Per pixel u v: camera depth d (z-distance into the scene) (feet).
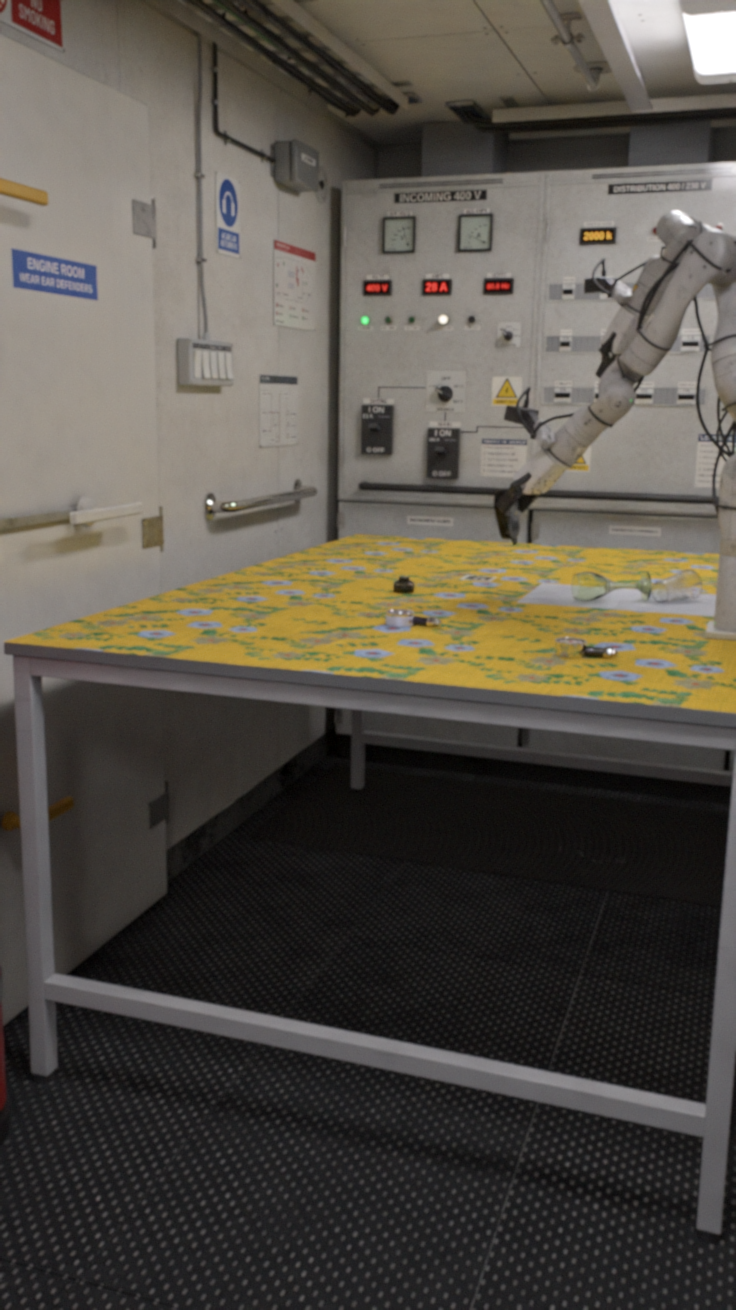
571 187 12.084
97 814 9.042
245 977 8.923
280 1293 5.827
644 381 12.230
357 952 9.349
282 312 11.994
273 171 11.485
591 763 12.079
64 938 8.748
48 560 8.130
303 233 12.375
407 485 13.056
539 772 13.532
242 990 8.729
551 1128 7.159
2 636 7.706
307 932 9.681
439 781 13.461
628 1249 6.170
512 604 8.439
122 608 8.029
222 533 11.115
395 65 10.865
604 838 11.801
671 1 9.066
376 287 12.898
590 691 5.959
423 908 10.168
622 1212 6.443
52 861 8.502
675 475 12.317
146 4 9.080
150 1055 7.864
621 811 12.596
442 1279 5.935
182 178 9.831
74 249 8.127
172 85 9.556
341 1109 7.304
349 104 11.728
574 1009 8.541
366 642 7.054
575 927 9.858
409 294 12.826
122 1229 6.250
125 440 8.969
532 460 8.196
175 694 10.477
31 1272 5.949
